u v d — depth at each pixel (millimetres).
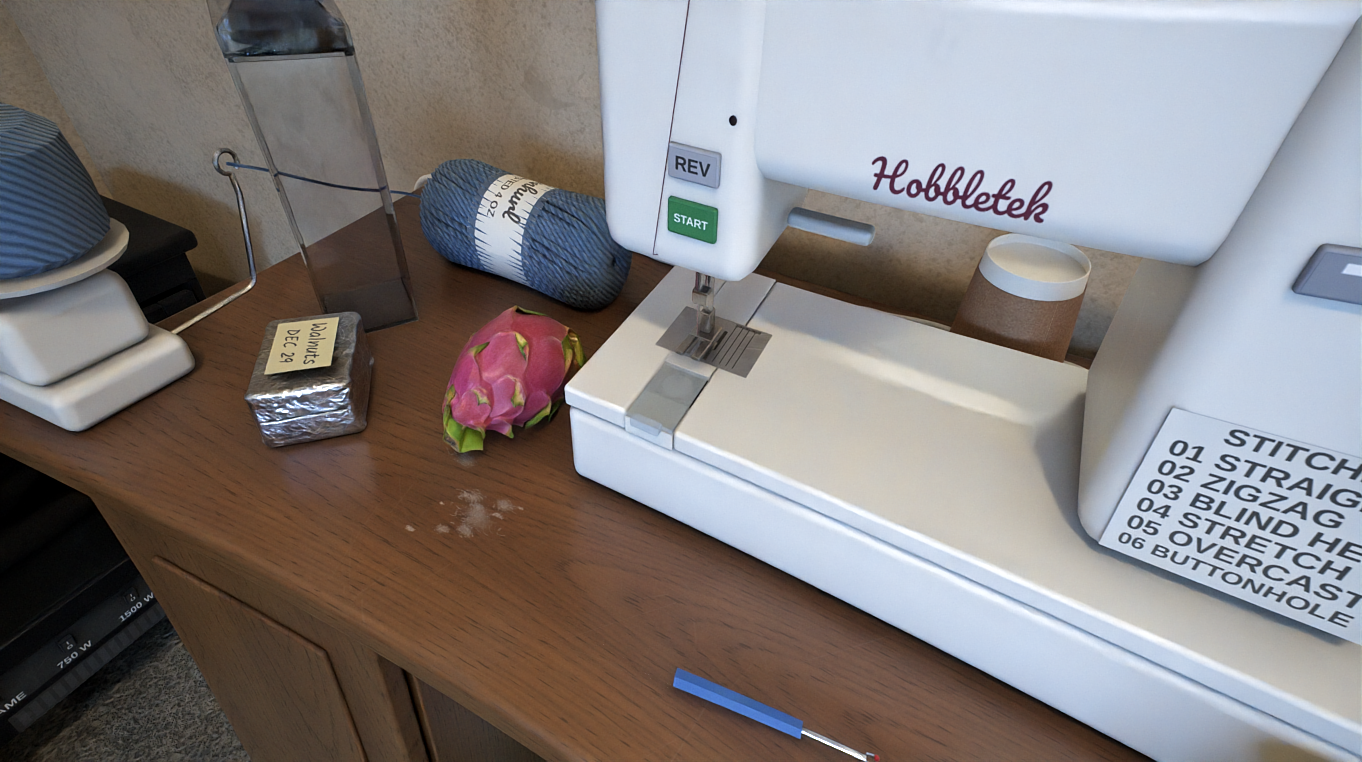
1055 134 283
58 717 1189
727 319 499
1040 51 273
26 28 1179
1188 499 319
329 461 502
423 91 856
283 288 659
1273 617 338
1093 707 361
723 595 424
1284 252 264
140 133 1186
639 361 461
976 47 281
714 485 417
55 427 526
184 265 1055
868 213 658
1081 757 369
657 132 359
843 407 431
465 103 833
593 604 419
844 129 318
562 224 603
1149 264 371
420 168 923
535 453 509
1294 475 297
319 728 579
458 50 800
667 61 338
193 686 1212
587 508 472
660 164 367
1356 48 239
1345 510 296
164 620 1298
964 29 280
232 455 506
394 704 501
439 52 815
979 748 368
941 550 358
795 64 315
